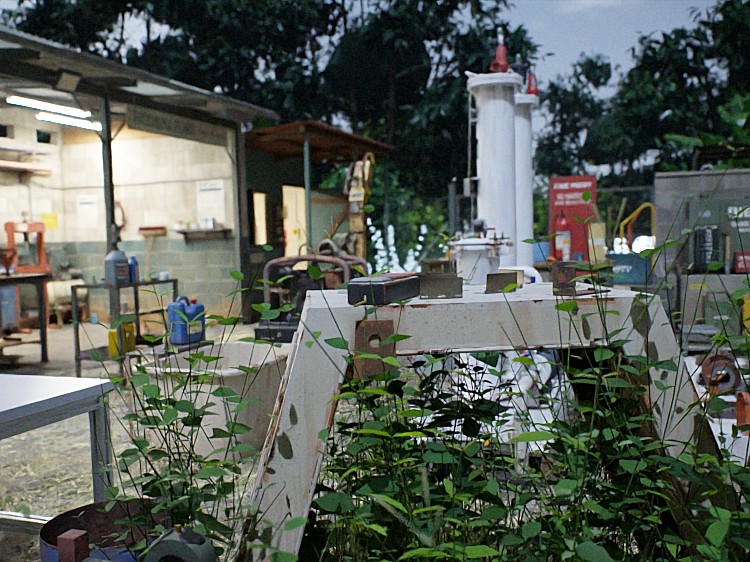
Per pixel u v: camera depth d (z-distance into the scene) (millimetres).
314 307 1610
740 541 1163
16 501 3340
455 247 3927
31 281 7180
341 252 5754
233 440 3766
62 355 7713
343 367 1604
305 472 1618
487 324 1633
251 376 3841
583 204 8267
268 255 11830
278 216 12040
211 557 1206
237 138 9914
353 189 6574
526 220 5089
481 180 4443
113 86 7444
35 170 10216
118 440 4330
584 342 1656
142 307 10674
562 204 8342
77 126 10901
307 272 5533
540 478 1852
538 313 1643
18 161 10201
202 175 10189
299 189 13486
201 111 9997
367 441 1489
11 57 6253
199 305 4613
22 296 10271
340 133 10886
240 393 3752
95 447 2373
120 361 5909
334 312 1600
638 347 1669
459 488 2028
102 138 7474
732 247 8194
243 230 10054
